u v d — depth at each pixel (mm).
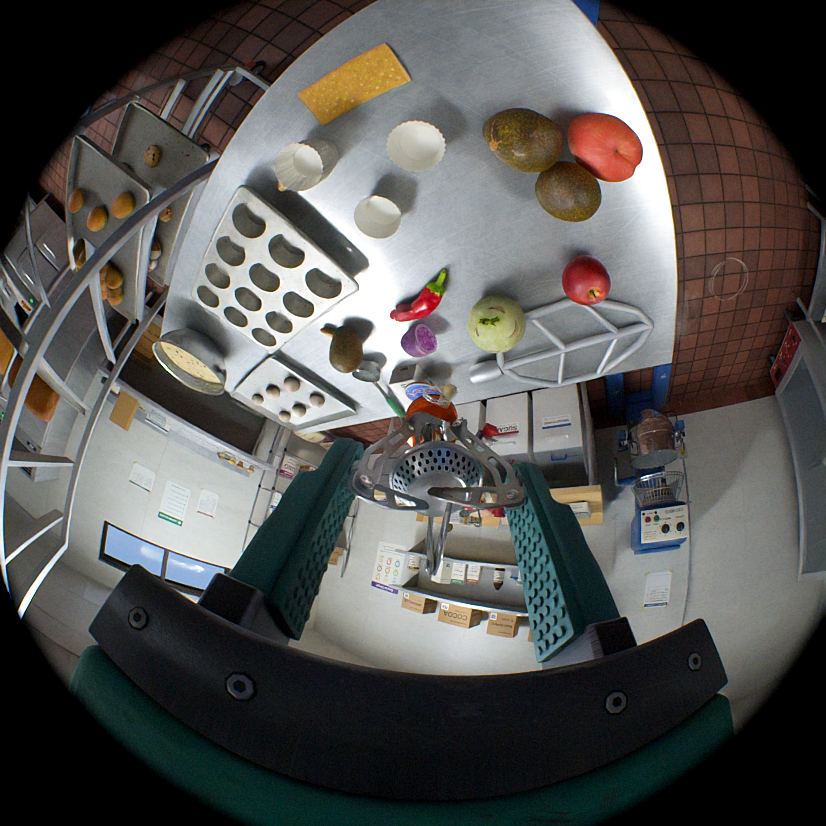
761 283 608
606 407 2141
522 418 1896
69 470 1018
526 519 83
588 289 304
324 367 699
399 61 125
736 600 718
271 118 179
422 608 2075
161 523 1824
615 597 1454
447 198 292
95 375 1384
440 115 190
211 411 2534
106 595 905
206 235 345
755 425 1147
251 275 407
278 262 379
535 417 1837
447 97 167
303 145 204
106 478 1401
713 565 1033
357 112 189
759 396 1164
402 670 2032
